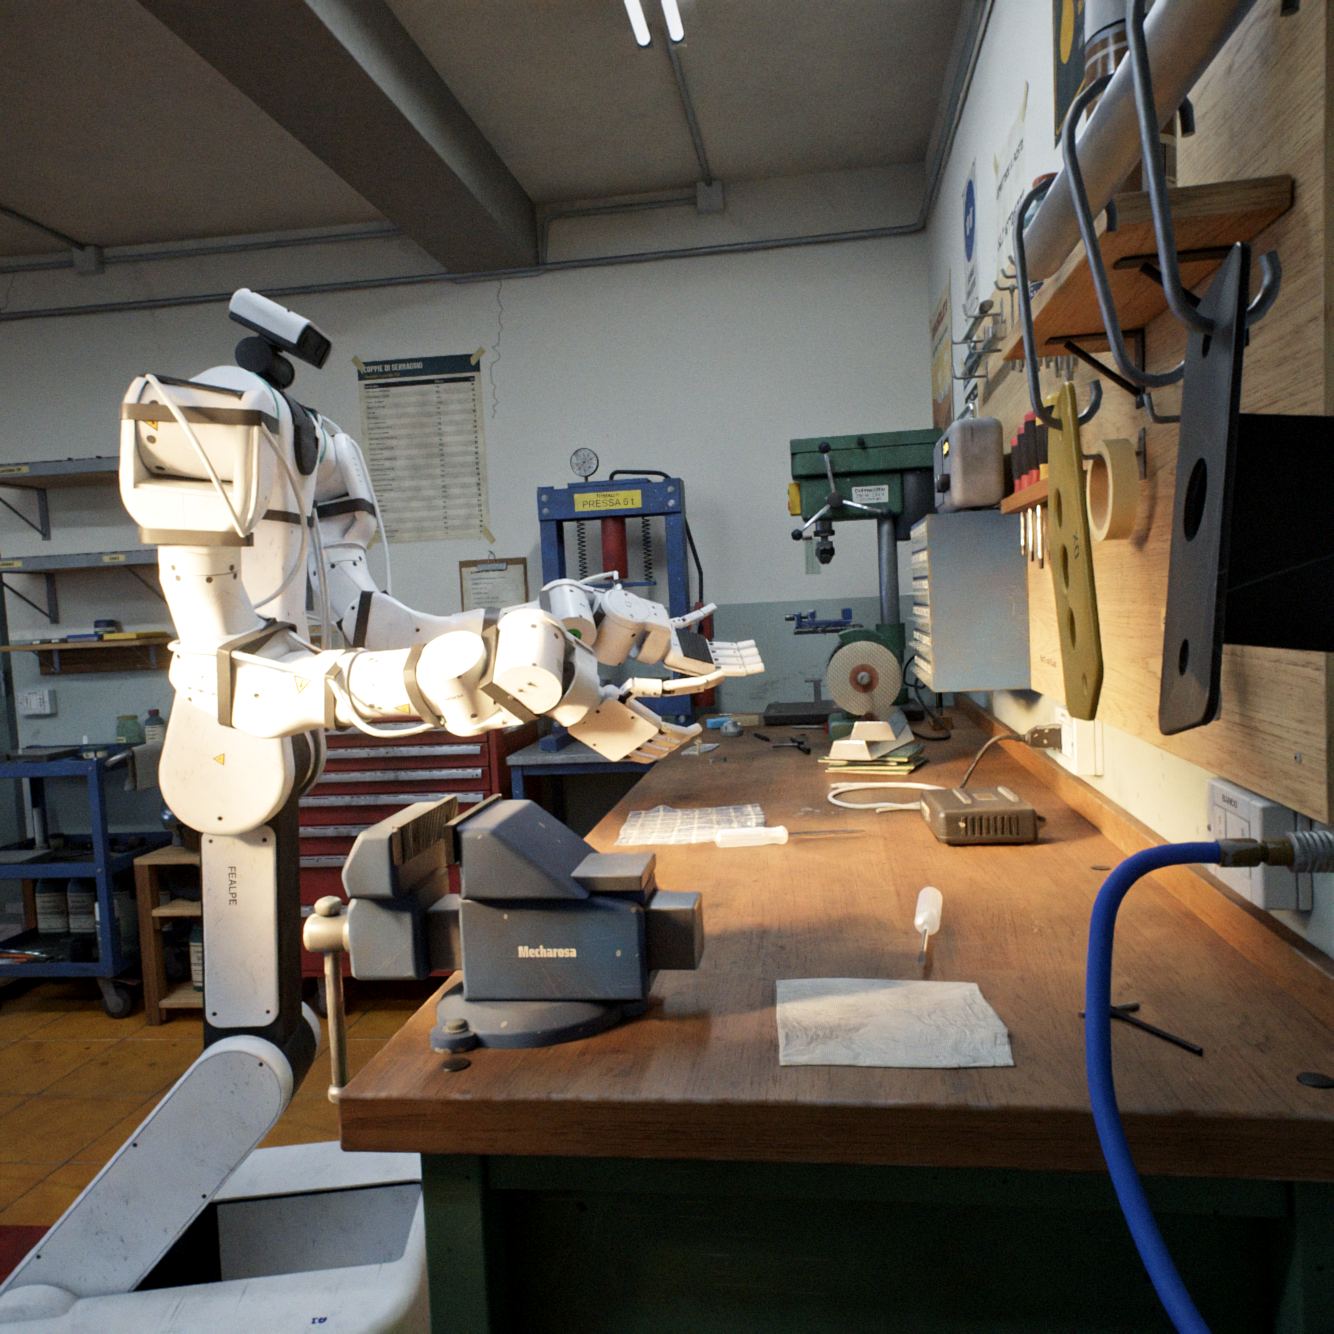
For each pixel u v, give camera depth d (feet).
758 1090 2.309
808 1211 2.502
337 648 11.888
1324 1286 2.201
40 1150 8.425
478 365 11.419
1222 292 0.822
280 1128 8.518
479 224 9.863
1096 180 1.126
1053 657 5.083
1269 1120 2.120
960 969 2.968
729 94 9.005
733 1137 2.280
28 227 11.249
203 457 3.702
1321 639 0.863
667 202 10.936
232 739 4.413
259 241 11.671
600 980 2.661
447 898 2.886
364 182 8.797
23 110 8.758
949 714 8.774
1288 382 2.470
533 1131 2.345
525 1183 2.462
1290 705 2.526
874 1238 2.484
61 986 12.227
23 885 12.401
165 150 9.566
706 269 11.005
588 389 11.271
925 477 8.514
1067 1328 2.435
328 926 2.869
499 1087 2.391
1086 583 1.238
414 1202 5.300
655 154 10.115
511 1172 2.465
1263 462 0.891
